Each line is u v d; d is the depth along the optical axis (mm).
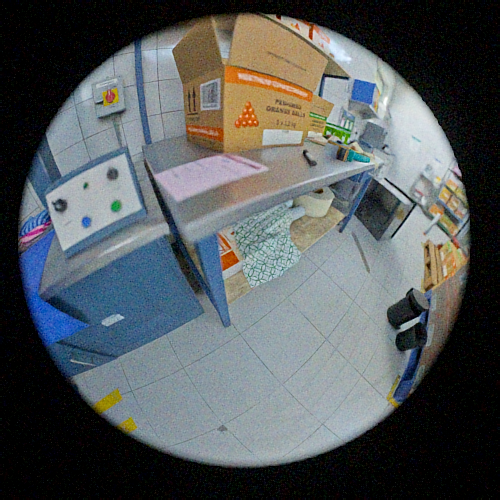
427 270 1067
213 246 277
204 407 487
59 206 156
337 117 1261
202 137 425
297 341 771
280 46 184
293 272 1114
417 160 2096
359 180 732
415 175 2332
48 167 164
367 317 834
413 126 1717
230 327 829
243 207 215
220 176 270
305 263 1174
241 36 140
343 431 313
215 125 344
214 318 861
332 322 840
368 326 786
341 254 1251
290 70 264
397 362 539
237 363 682
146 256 331
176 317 623
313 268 1142
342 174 380
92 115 309
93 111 301
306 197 1157
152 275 380
